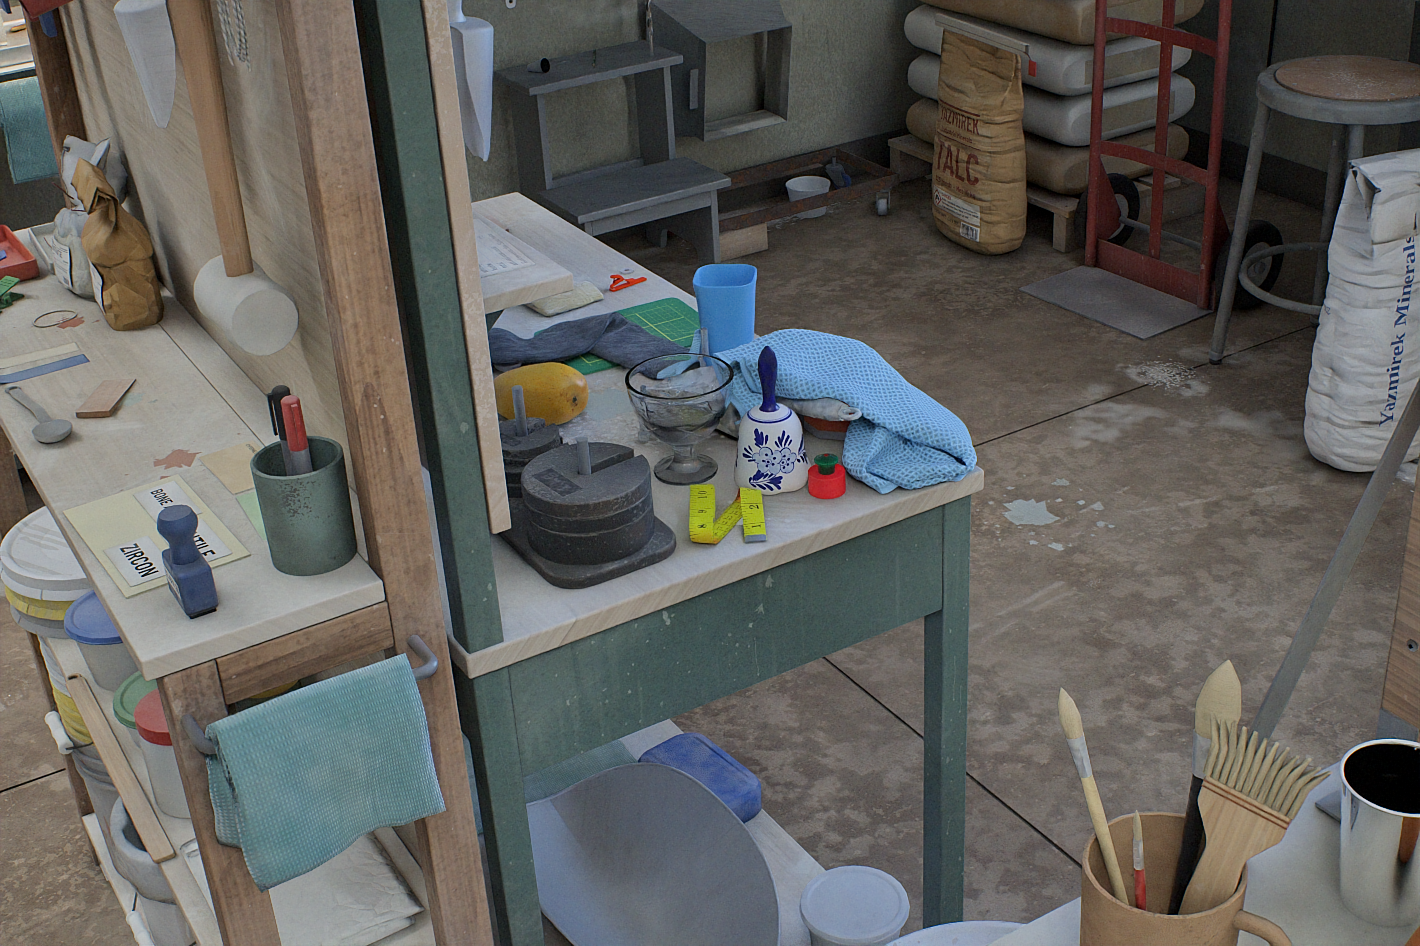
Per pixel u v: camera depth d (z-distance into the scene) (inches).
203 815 52.29
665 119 164.93
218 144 52.76
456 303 50.80
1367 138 165.47
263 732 49.69
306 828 50.95
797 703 105.87
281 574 53.09
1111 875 40.95
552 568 59.25
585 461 59.67
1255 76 175.25
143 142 70.40
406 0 46.52
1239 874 38.65
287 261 56.65
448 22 47.31
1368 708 102.07
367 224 47.81
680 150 176.55
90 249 69.11
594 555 59.08
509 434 64.18
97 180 67.95
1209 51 143.53
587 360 74.67
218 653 50.47
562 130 168.80
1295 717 101.76
